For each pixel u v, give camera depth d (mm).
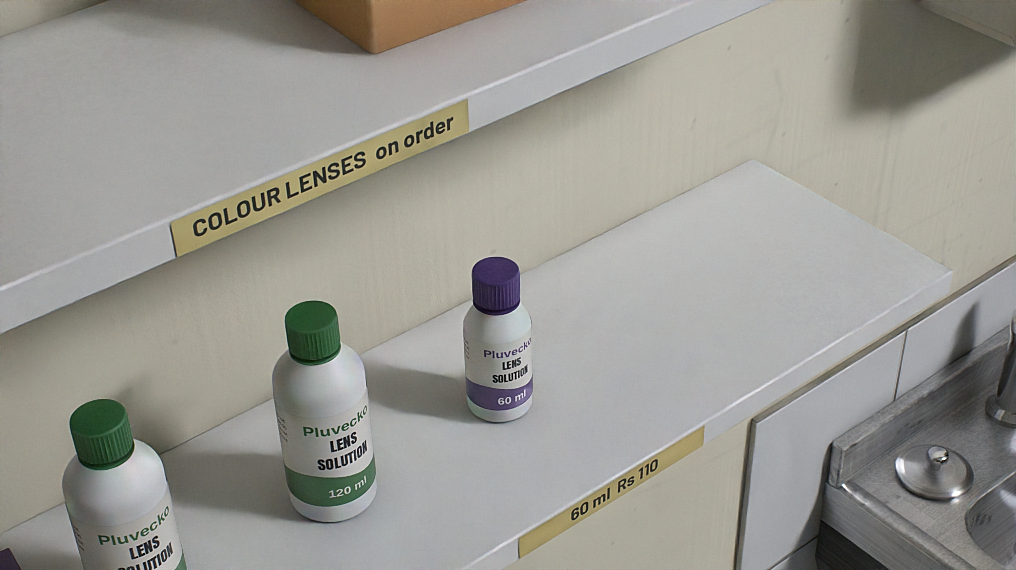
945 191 1228
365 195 815
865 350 1262
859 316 882
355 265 835
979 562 1239
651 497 1158
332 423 716
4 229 515
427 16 615
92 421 647
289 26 631
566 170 912
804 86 1030
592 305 897
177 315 770
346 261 829
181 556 703
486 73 595
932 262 923
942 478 1307
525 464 789
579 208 937
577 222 942
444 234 870
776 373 843
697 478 1189
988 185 1271
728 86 975
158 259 524
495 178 875
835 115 1071
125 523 660
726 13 660
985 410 1385
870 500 1296
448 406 827
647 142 949
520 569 1088
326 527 756
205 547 747
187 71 602
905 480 1309
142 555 675
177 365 786
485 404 806
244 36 625
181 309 770
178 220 521
